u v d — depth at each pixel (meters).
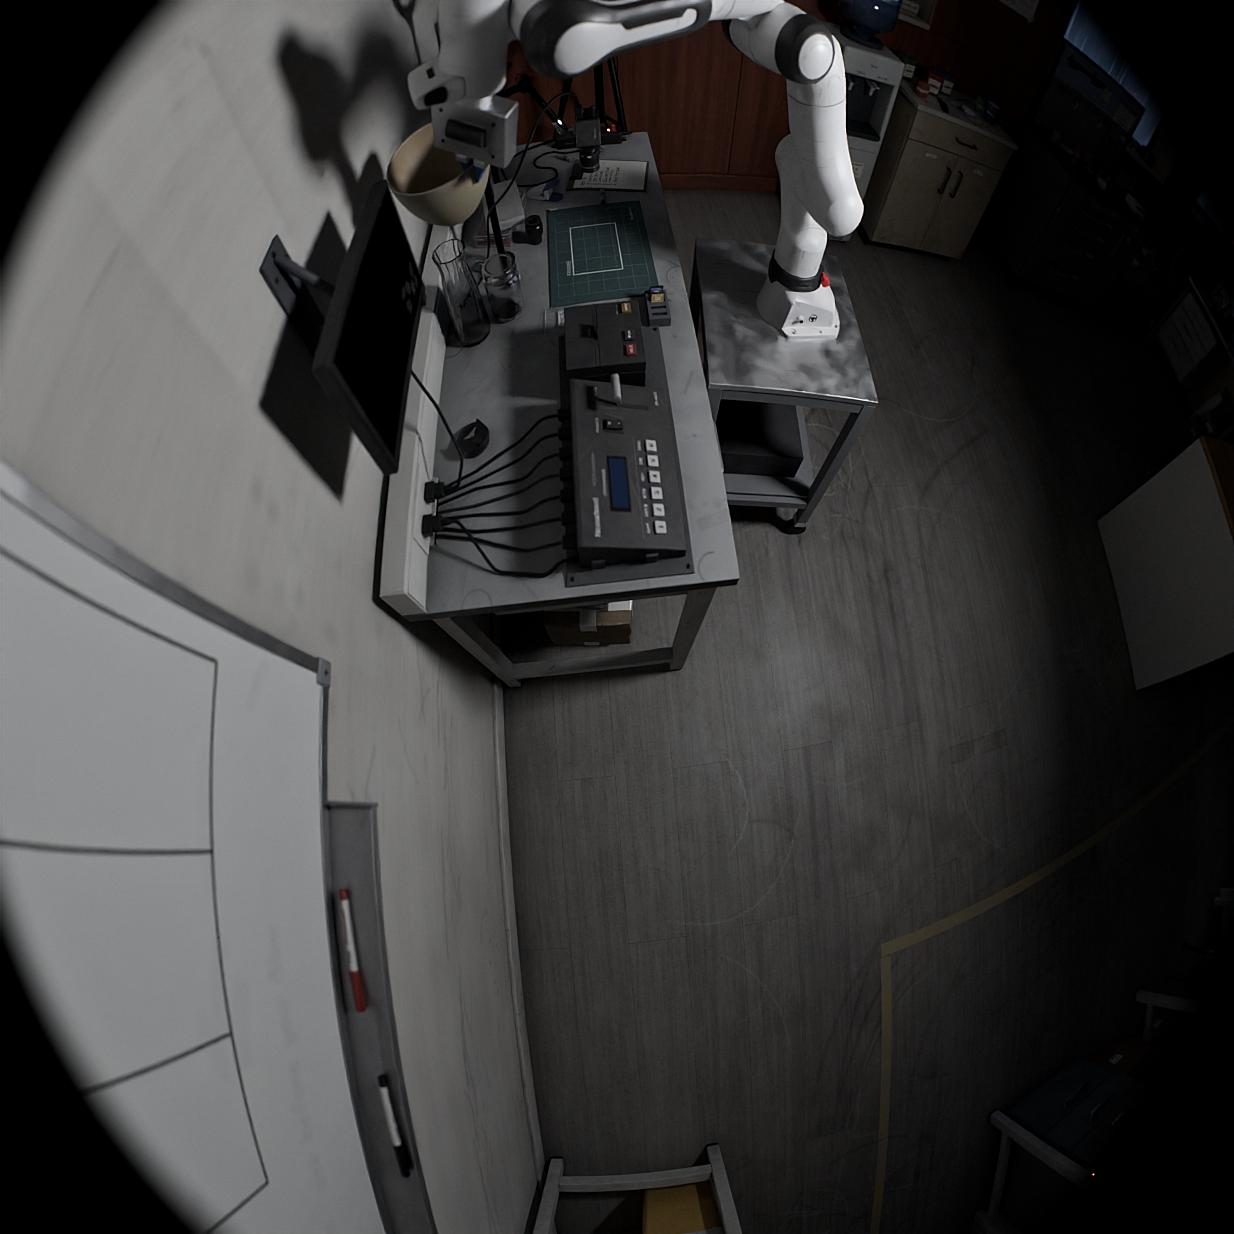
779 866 1.365
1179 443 1.843
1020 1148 0.808
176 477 0.317
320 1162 0.292
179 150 0.238
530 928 1.331
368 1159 0.368
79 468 0.200
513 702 1.523
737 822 1.408
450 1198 0.536
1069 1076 0.895
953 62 1.333
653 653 1.414
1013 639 1.527
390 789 0.724
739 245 1.166
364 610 0.703
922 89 1.307
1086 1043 1.003
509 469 0.878
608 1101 1.164
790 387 1.026
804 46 0.445
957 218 1.803
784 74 0.504
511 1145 0.898
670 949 1.307
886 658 1.529
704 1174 0.968
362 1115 0.395
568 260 1.031
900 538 1.648
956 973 1.209
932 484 1.710
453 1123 0.651
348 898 0.480
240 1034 0.268
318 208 0.521
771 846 1.383
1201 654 1.014
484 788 1.257
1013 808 1.354
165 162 0.225
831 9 1.279
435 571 0.828
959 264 2.124
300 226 0.484
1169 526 1.181
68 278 0.156
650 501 0.805
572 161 1.170
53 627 0.169
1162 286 1.795
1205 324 1.385
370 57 0.578
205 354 0.343
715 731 1.485
